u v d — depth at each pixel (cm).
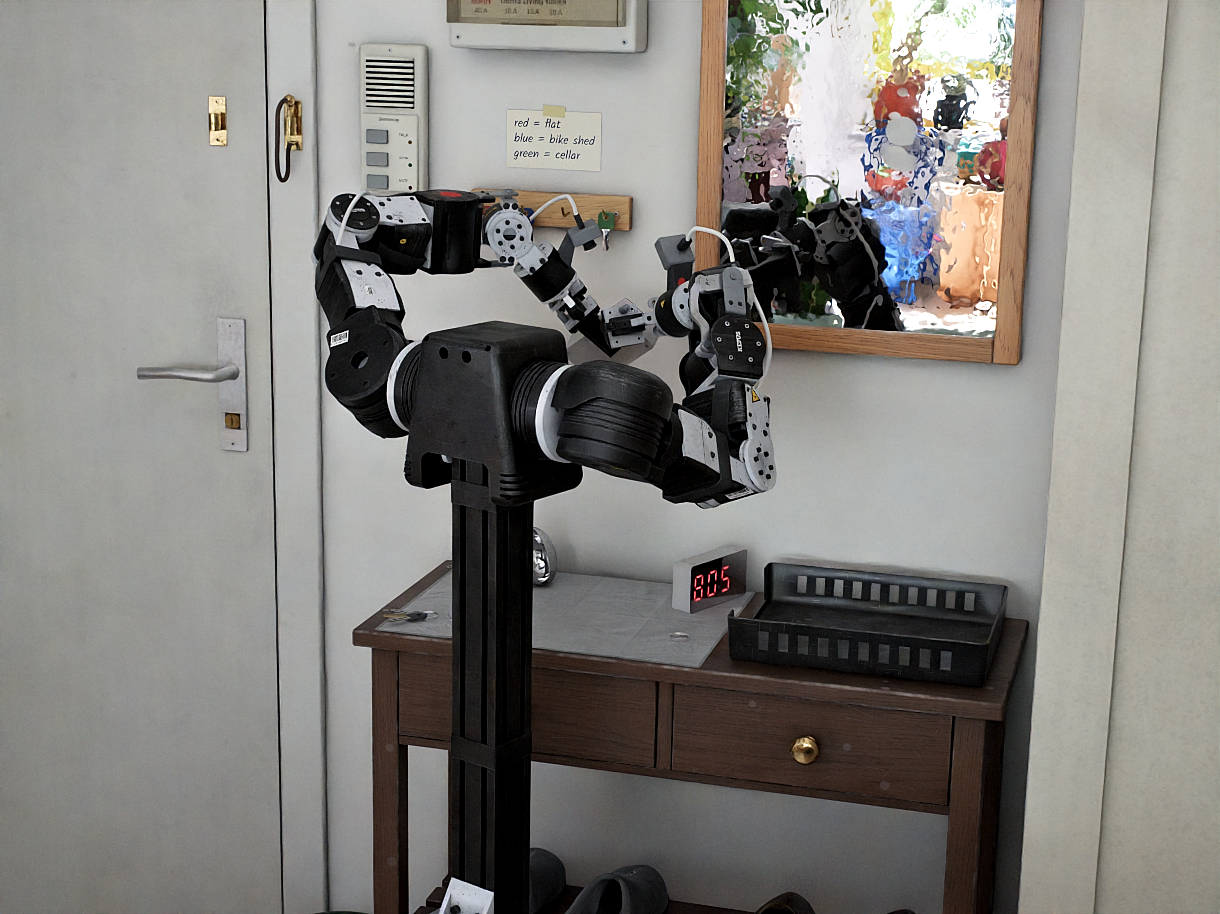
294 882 301.2
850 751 237.9
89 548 300.2
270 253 282.2
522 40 258.5
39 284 292.9
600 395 194.5
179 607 298.1
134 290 288.7
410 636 249.7
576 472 208.7
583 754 247.8
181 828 306.5
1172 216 191.1
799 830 278.1
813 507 267.4
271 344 284.9
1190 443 195.2
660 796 282.9
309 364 281.9
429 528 283.9
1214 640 198.7
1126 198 191.1
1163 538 197.9
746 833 280.4
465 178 271.0
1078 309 194.6
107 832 310.5
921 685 235.9
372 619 255.7
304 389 282.9
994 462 259.3
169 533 295.8
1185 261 191.7
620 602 264.3
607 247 264.4
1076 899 207.7
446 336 203.5
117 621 301.7
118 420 294.1
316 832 298.2
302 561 289.0
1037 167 249.8
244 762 300.8
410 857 296.4
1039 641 202.9
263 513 290.7
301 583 289.8
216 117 277.5
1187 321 192.8
